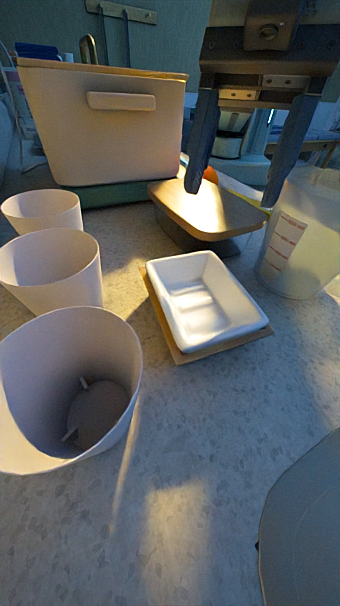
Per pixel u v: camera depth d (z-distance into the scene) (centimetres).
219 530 12.0
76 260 19.8
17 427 10.1
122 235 34.3
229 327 19.5
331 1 12.2
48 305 14.7
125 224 37.0
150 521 12.1
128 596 10.3
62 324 12.3
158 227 36.9
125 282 26.3
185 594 10.5
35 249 17.8
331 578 21.8
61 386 14.5
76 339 13.4
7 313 21.9
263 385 18.1
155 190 32.6
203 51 14.7
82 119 29.1
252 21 12.0
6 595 10.1
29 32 161.3
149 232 35.5
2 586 10.3
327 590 21.3
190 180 17.7
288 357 20.2
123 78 28.2
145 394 17.0
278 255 23.0
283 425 16.0
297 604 10.3
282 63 13.5
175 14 189.1
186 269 23.4
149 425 15.5
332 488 26.8
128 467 13.8
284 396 17.6
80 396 16.3
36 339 11.7
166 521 12.2
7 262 15.8
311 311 24.6
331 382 18.7
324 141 284.6
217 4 13.8
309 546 23.3
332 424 16.3
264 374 18.8
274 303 25.2
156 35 192.8
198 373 18.5
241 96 17.2
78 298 15.5
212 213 27.9
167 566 11.0
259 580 10.9
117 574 10.8
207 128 16.5
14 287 12.9
